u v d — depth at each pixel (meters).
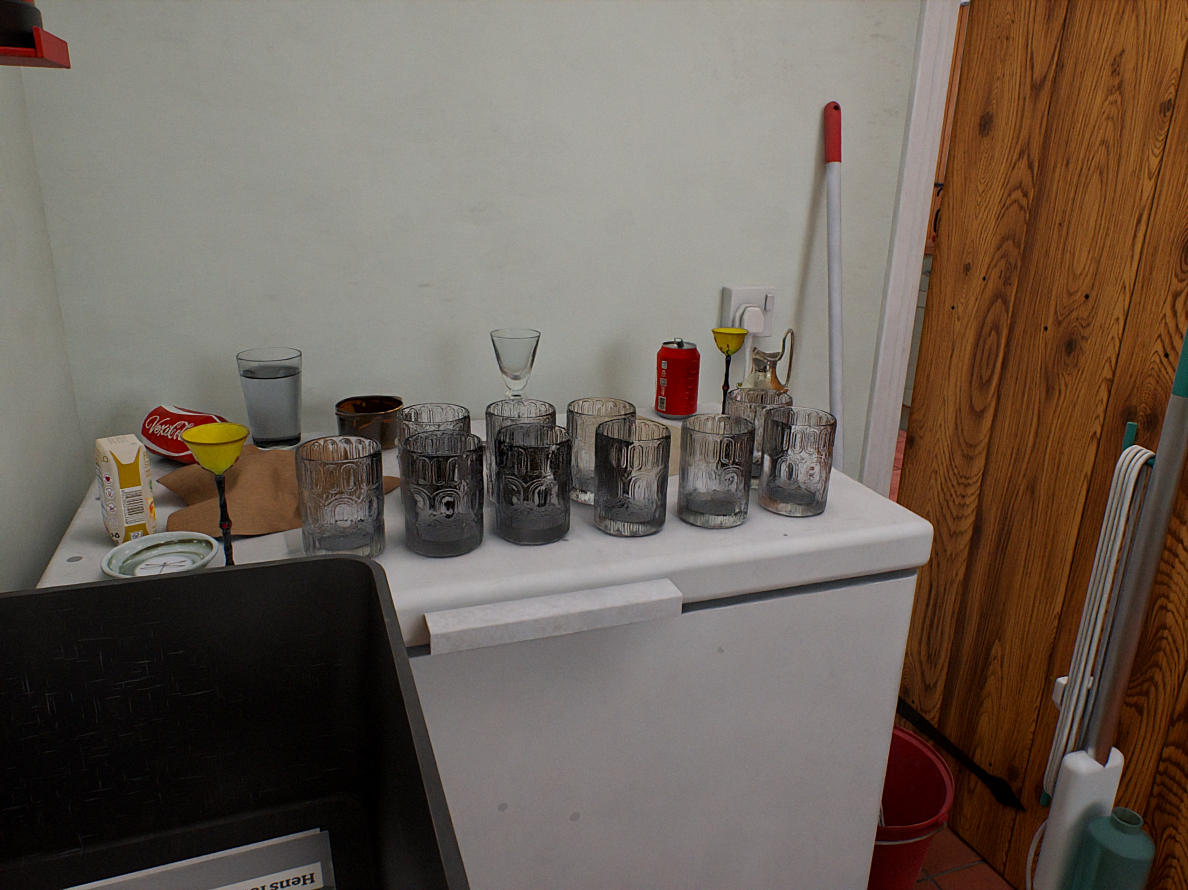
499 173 1.284
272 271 1.220
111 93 1.093
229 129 1.149
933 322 1.583
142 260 1.161
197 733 0.583
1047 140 1.326
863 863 1.087
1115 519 0.939
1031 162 1.357
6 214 0.952
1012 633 1.477
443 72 1.216
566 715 0.862
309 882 0.553
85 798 0.568
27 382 0.976
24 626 0.530
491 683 0.821
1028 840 1.485
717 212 1.420
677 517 0.943
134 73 1.095
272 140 1.170
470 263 1.310
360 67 1.179
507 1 1.215
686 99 1.344
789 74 1.389
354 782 0.623
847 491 1.032
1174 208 1.155
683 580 0.854
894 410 1.645
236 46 1.123
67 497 1.102
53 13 1.049
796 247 1.489
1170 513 0.904
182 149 1.138
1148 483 0.939
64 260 1.131
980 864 1.585
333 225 1.228
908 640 1.725
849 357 1.596
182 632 0.563
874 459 1.667
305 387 1.284
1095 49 1.240
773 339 1.530
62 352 1.138
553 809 0.893
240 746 0.595
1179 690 1.212
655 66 1.313
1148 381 1.211
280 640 0.586
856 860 1.081
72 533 0.866
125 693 0.560
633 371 1.457
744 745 0.956
